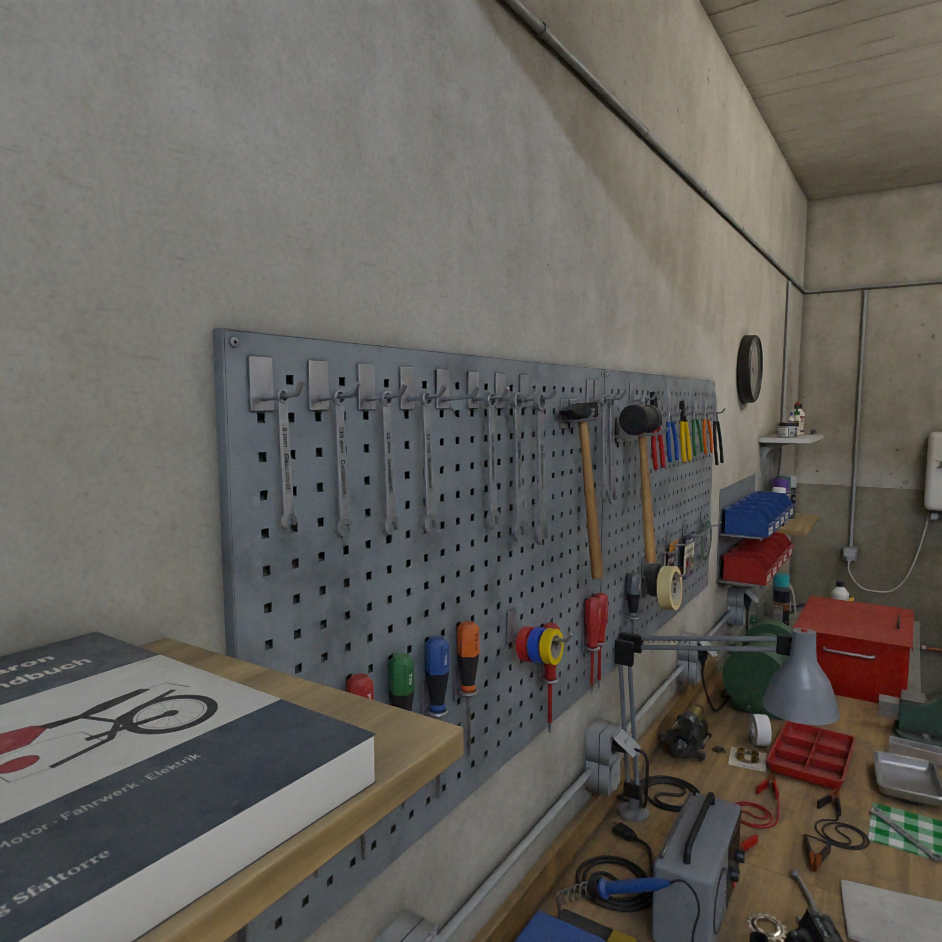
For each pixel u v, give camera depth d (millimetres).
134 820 296
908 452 3533
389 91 819
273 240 686
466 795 1033
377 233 815
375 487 817
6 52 481
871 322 3568
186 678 448
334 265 759
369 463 806
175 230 596
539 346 1179
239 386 645
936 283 3404
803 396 3772
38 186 503
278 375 684
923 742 1857
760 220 2668
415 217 874
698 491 2065
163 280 589
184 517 620
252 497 665
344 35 752
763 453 2958
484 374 1008
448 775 988
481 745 1063
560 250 1225
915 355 3478
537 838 1284
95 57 531
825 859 1400
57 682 442
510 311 1089
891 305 3514
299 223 713
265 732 374
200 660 554
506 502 1085
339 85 750
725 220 2208
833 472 3727
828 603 2566
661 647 1497
